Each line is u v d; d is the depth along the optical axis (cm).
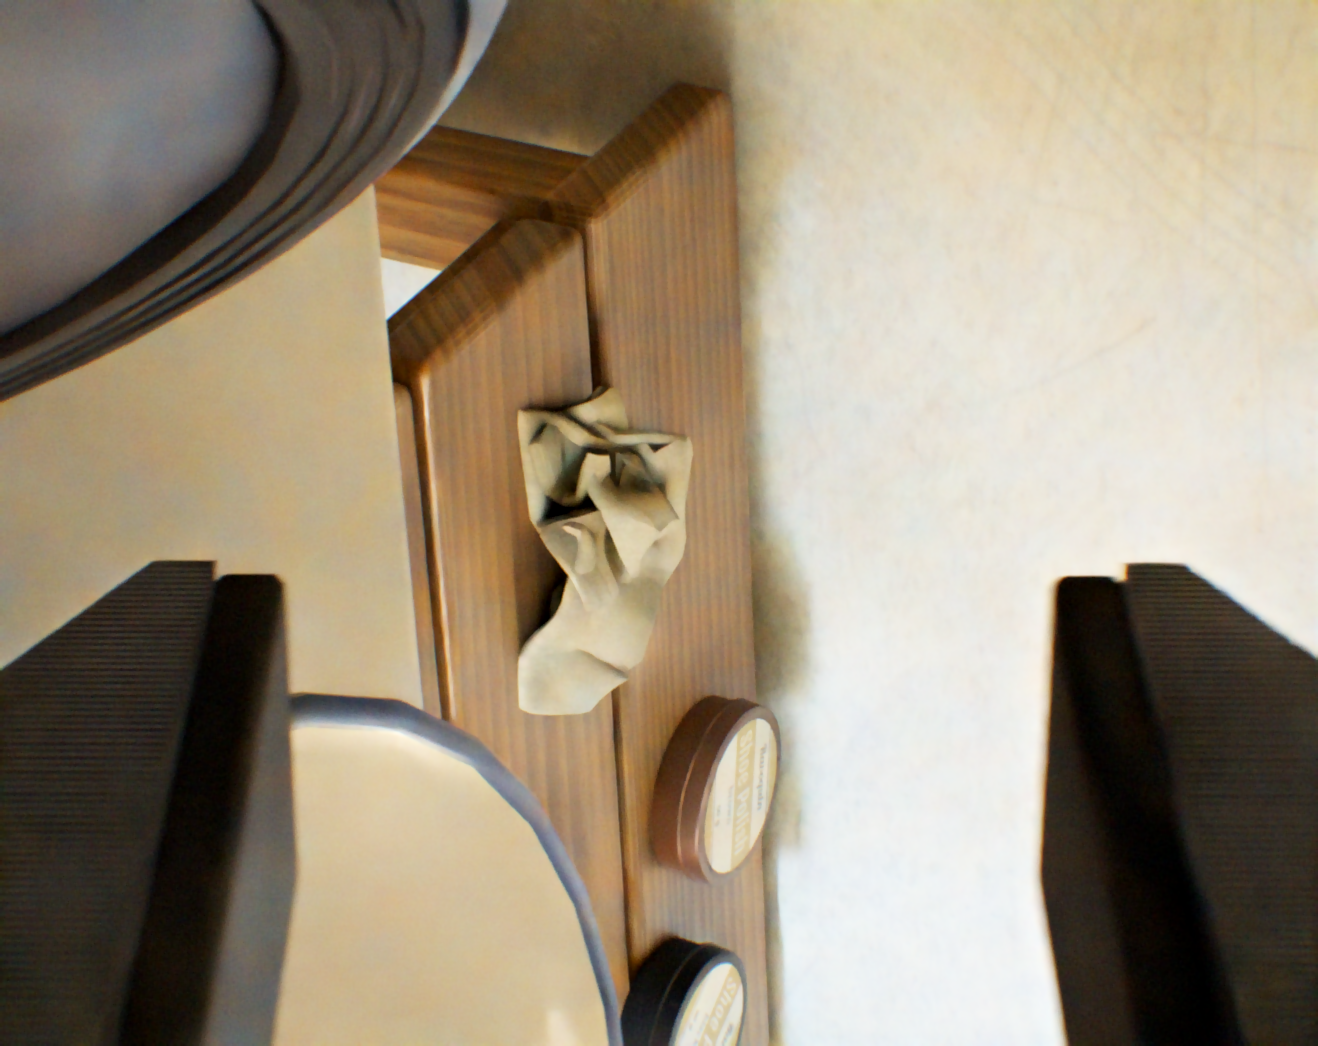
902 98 139.0
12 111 16.5
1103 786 10.0
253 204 18.6
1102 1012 9.7
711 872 148.1
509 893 34.3
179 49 16.4
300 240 19.6
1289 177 133.1
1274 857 9.4
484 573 130.5
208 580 10.9
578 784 140.9
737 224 142.5
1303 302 135.4
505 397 129.0
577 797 141.1
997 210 139.5
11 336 20.2
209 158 18.1
